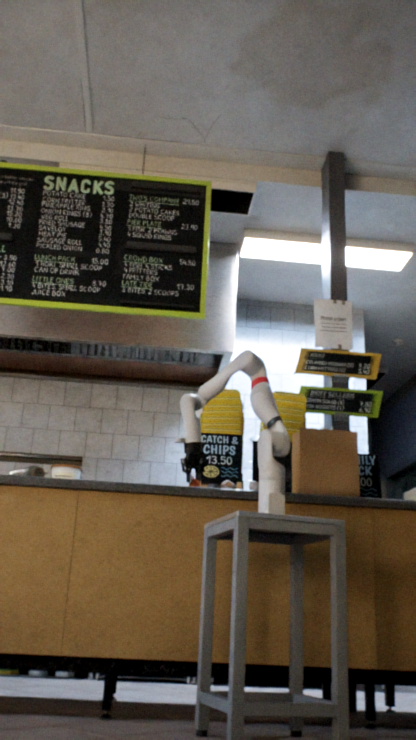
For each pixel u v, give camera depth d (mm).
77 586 2697
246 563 2185
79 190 4134
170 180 4200
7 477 2784
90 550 2747
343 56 3612
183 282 4039
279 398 3457
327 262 4114
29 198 4089
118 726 2446
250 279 5687
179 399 5672
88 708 2904
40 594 2674
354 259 5151
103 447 5476
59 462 5398
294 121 4089
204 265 4070
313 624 2737
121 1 3352
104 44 3606
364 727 2690
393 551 2866
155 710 2945
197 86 3858
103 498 2821
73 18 3459
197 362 5612
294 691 2435
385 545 2871
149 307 3977
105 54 3670
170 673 2667
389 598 2801
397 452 7932
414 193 4509
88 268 4005
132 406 5613
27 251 3997
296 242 4959
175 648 2657
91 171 4165
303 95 3888
